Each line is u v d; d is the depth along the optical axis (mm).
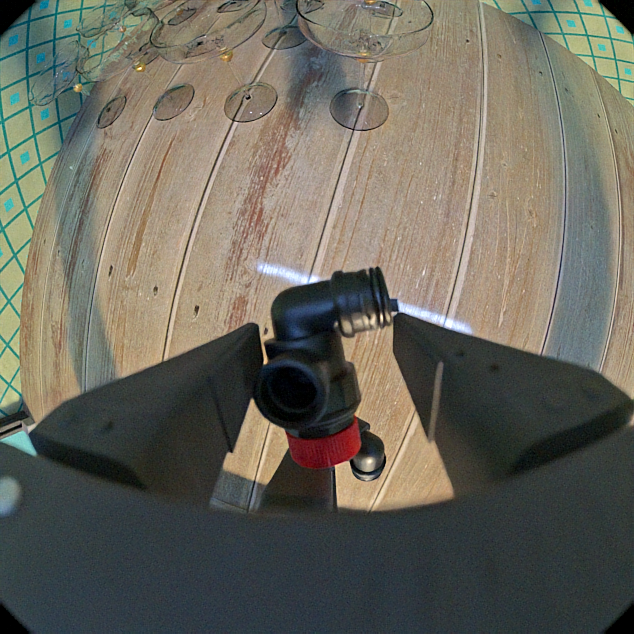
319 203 290
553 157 256
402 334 87
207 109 292
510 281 278
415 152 277
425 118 272
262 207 296
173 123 297
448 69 260
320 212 291
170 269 309
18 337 349
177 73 291
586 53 185
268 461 315
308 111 283
